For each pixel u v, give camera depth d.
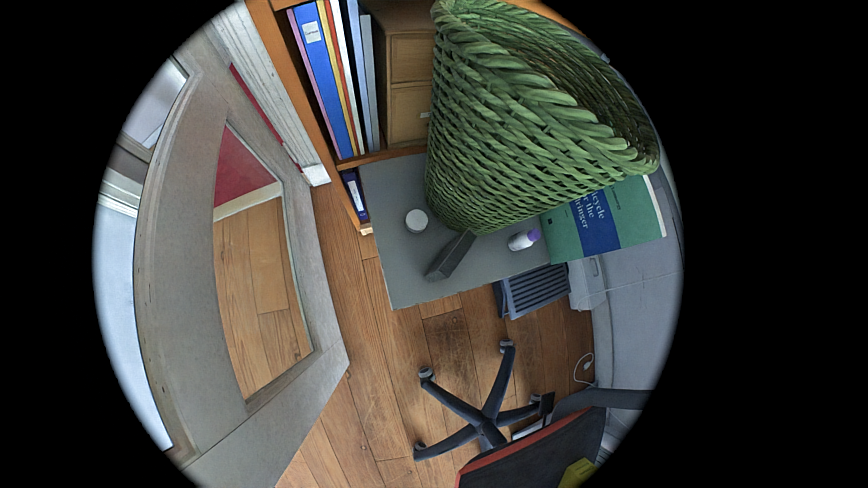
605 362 0.623
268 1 0.075
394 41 0.170
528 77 0.062
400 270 0.344
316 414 0.355
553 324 0.752
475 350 0.746
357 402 0.715
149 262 0.121
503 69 0.070
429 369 0.701
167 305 0.134
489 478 0.220
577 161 0.089
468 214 0.259
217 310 0.211
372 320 0.774
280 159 0.559
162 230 0.142
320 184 0.869
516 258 0.345
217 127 0.251
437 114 0.162
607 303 0.638
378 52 0.217
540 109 0.076
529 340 0.744
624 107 0.090
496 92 0.089
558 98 0.060
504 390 0.585
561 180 0.113
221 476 0.094
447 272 0.233
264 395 0.245
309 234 0.713
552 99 0.063
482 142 0.134
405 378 0.732
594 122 0.058
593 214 0.220
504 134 0.108
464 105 0.121
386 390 0.724
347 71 0.202
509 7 0.094
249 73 0.301
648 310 0.405
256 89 0.350
